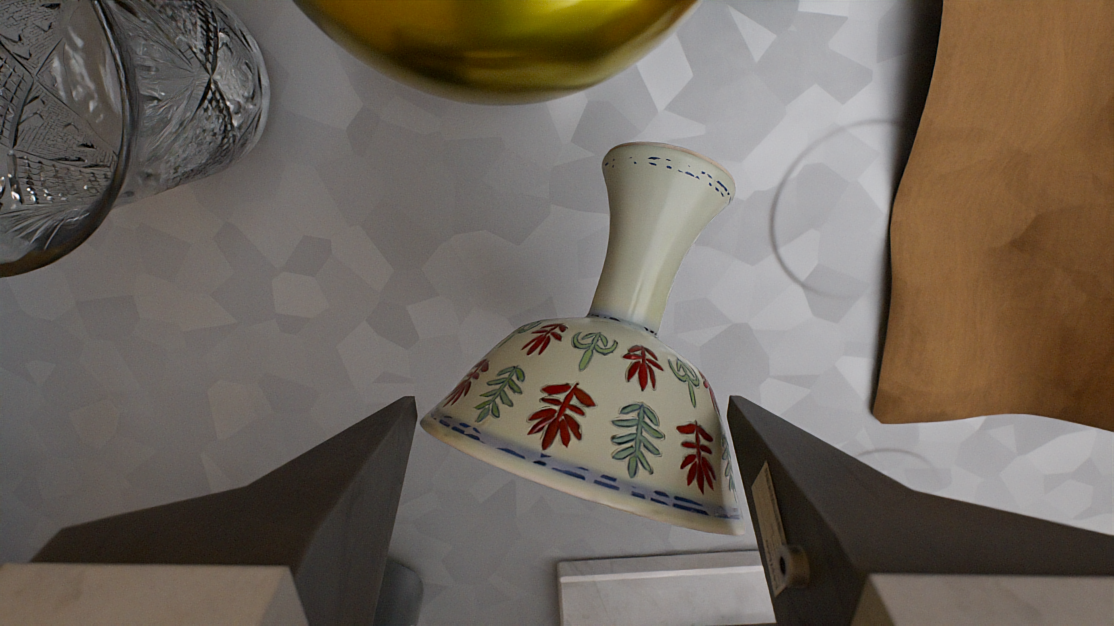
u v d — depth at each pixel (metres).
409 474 0.257
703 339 0.235
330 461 0.104
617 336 0.129
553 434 0.113
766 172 0.212
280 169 0.211
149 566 0.075
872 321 0.232
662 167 0.139
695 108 0.204
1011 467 0.257
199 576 0.074
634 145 0.141
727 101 0.203
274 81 0.200
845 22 0.195
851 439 0.252
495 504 0.263
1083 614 0.066
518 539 0.270
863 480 0.094
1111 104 0.201
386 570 0.276
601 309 0.144
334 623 0.089
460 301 0.229
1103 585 0.069
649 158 0.139
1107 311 0.218
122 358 0.236
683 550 0.272
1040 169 0.211
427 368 0.239
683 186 0.139
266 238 0.219
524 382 0.122
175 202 0.215
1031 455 0.255
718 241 0.221
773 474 0.104
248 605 0.070
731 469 0.130
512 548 0.271
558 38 0.085
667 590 0.265
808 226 0.219
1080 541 0.077
